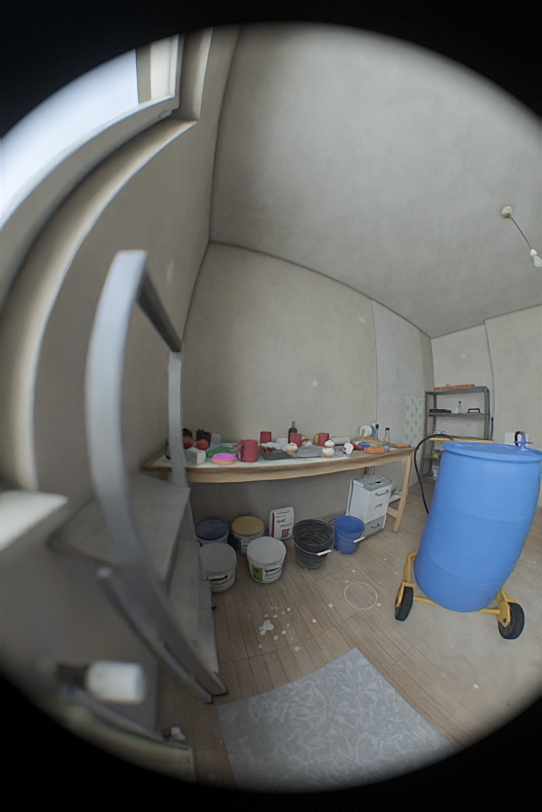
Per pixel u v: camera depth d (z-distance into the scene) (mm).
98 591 170
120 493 162
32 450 122
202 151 304
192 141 213
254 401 1263
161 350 709
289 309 1376
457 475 537
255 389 1267
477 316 1496
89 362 254
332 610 562
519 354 1128
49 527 95
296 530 1044
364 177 527
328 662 300
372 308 1796
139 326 456
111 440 161
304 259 1340
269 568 709
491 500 378
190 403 1093
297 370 1398
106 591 113
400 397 1944
